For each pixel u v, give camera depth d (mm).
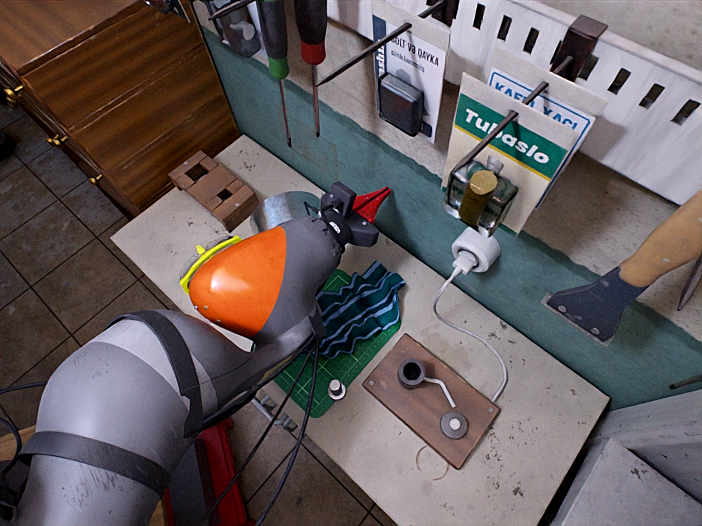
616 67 302
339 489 1416
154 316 382
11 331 1701
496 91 280
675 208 390
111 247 1874
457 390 687
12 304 1756
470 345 744
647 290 484
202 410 368
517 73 311
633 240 448
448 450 646
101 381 326
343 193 573
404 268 817
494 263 662
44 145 2165
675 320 487
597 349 635
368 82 562
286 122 476
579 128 310
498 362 729
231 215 829
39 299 1764
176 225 874
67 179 2059
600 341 413
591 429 676
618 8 310
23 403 1568
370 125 628
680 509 623
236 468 1452
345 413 695
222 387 396
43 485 301
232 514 1260
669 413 561
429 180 624
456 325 761
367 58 531
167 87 792
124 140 789
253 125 931
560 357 728
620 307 365
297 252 534
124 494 304
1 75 812
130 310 1732
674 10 289
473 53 375
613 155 352
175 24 732
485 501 633
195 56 799
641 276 326
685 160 315
